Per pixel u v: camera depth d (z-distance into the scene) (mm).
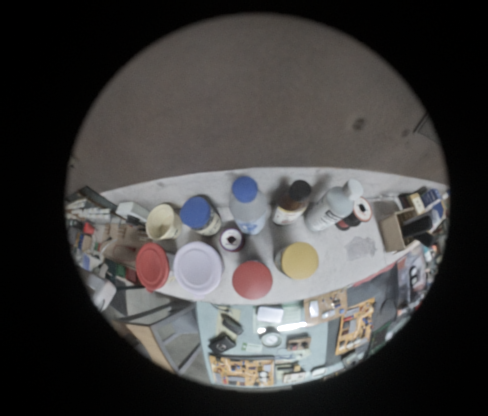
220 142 143
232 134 134
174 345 596
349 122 110
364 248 252
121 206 243
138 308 759
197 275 185
